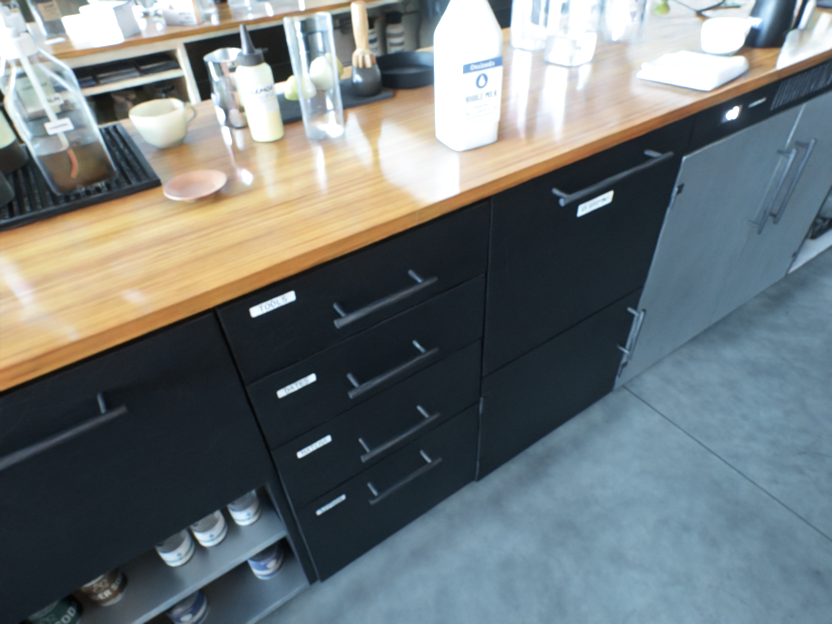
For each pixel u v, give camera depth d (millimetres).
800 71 1167
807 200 1627
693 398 1640
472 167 799
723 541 1302
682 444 1516
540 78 1097
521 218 882
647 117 910
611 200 1008
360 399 892
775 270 1818
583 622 1181
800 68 1114
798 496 1381
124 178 819
